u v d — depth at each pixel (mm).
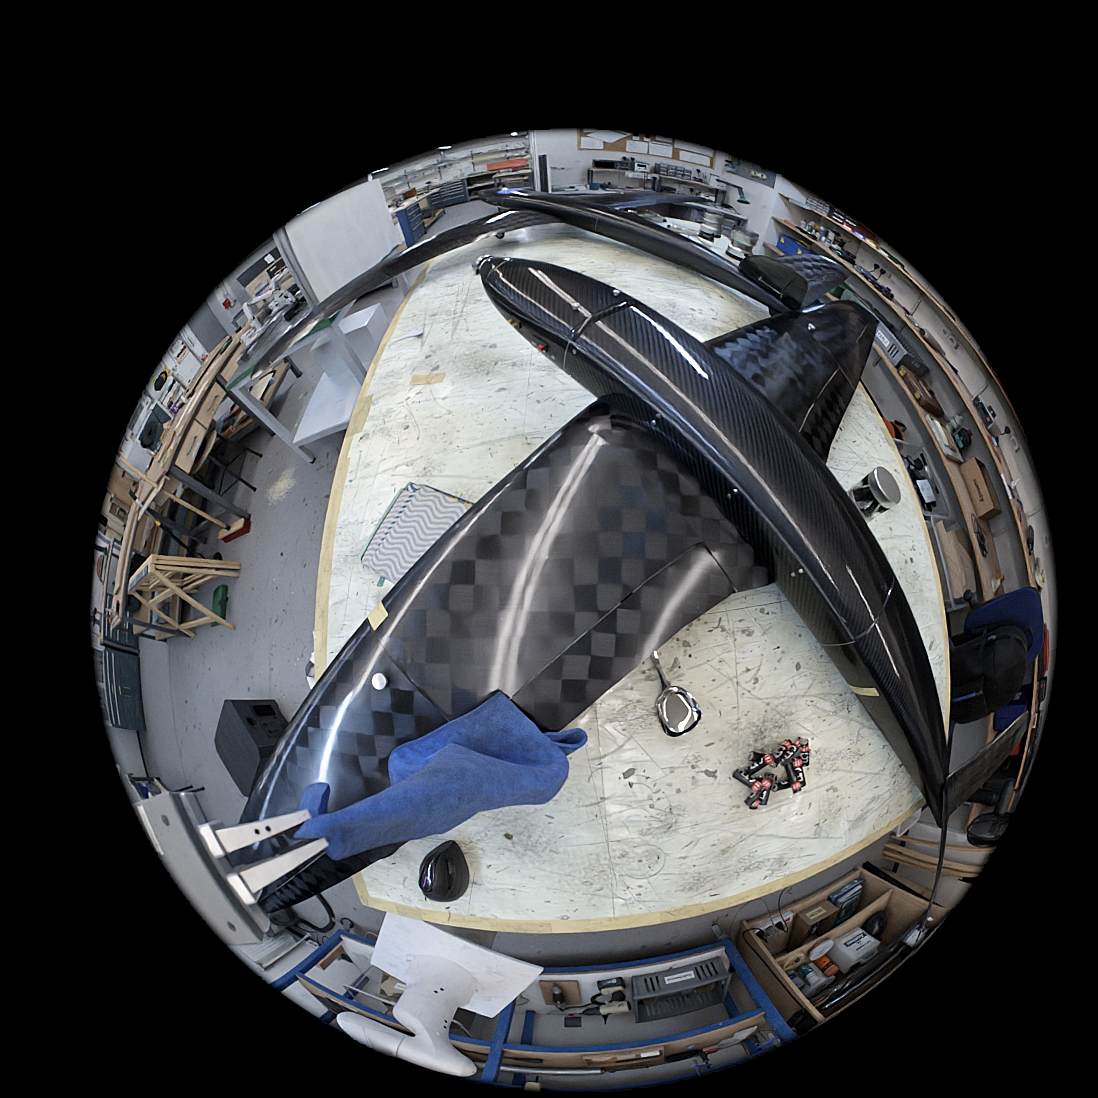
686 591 356
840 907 864
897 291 574
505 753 310
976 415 462
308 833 110
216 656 1295
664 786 424
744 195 835
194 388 749
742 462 305
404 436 524
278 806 274
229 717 927
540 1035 618
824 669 447
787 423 312
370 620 320
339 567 483
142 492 622
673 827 413
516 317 335
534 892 395
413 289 640
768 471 301
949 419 844
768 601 466
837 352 416
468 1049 323
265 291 989
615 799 422
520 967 431
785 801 413
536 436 516
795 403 385
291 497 1449
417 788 176
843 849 386
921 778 332
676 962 865
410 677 309
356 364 946
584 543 336
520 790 244
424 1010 242
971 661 581
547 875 401
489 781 223
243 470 1520
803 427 387
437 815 184
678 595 354
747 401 304
